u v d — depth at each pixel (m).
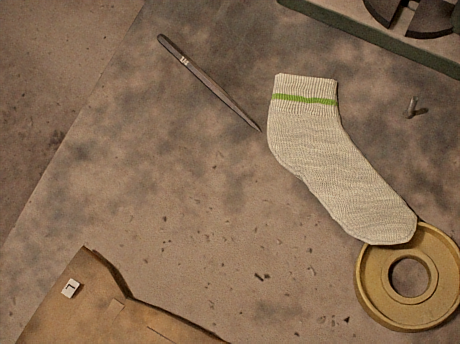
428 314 0.824
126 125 0.897
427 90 0.908
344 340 0.826
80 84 1.901
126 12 1.958
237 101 0.905
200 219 0.865
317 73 0.915
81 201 0.872
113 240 0.859
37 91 1.897
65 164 0.884
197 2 0.943
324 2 0.903
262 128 0.895
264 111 0.901
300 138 0.883
